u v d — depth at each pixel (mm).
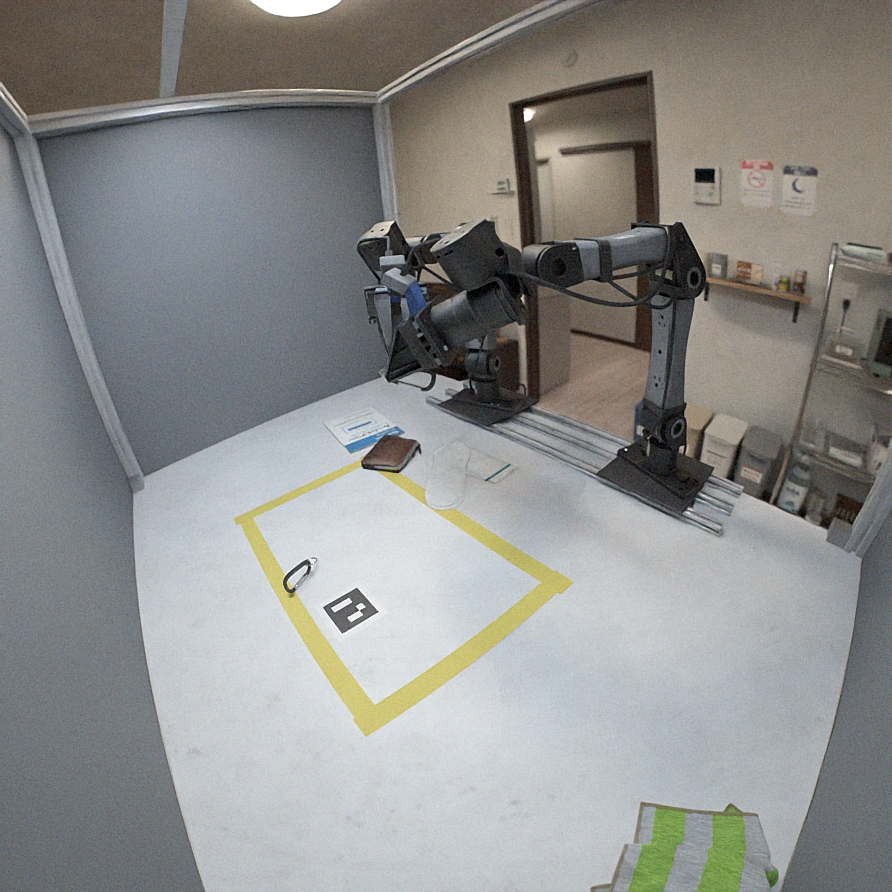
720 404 1716
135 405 890
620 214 3235
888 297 913
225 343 1015
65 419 529
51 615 274
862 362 1080
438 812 307
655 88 1215
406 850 272
